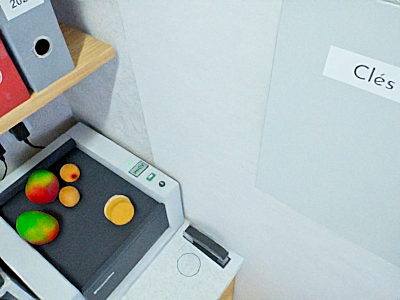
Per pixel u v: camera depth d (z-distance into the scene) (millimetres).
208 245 874
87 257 748
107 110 850
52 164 904
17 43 483
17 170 870
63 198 803
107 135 956
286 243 714
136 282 871
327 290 732
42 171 798
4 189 836
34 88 537
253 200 687
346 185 382
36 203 845
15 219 819
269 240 752
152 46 575
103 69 730
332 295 732
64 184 877
